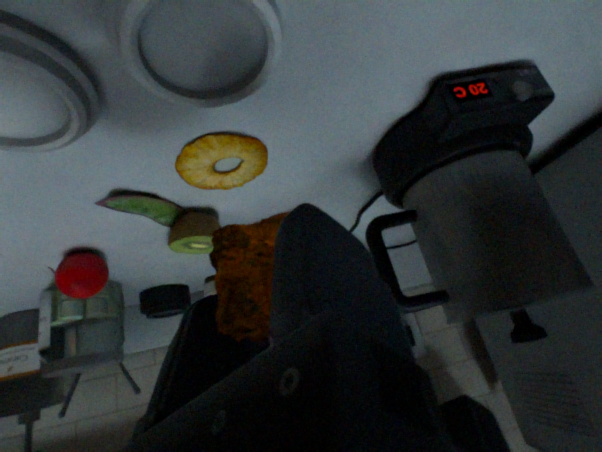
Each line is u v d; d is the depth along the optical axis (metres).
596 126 0.337
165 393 0.100
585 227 0.370
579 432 0.433
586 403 0.414
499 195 0.234
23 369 0.497
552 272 0.214
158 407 0.097
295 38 0.182
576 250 0.386
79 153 0.227
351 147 0.301
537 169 0.424
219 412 0.057
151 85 0.167
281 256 0.088
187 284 0.610
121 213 0.316
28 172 0.233
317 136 0.273
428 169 0.264
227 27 0.154
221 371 0.115
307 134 0.267
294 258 0.082
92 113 0.186
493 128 0.238
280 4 0.153
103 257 0.405
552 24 0.215
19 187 0.246
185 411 0.067
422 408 0.056
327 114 0.250
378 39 0.195
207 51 0.164
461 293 0.241
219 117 0.226
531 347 0.489
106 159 0.239
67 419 0.602
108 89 0.185
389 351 0.075
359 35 0.190
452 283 0.248
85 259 0.357
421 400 0.057
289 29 0.167
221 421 0.055
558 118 0.338
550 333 0.449
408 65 0.221
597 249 0.361
